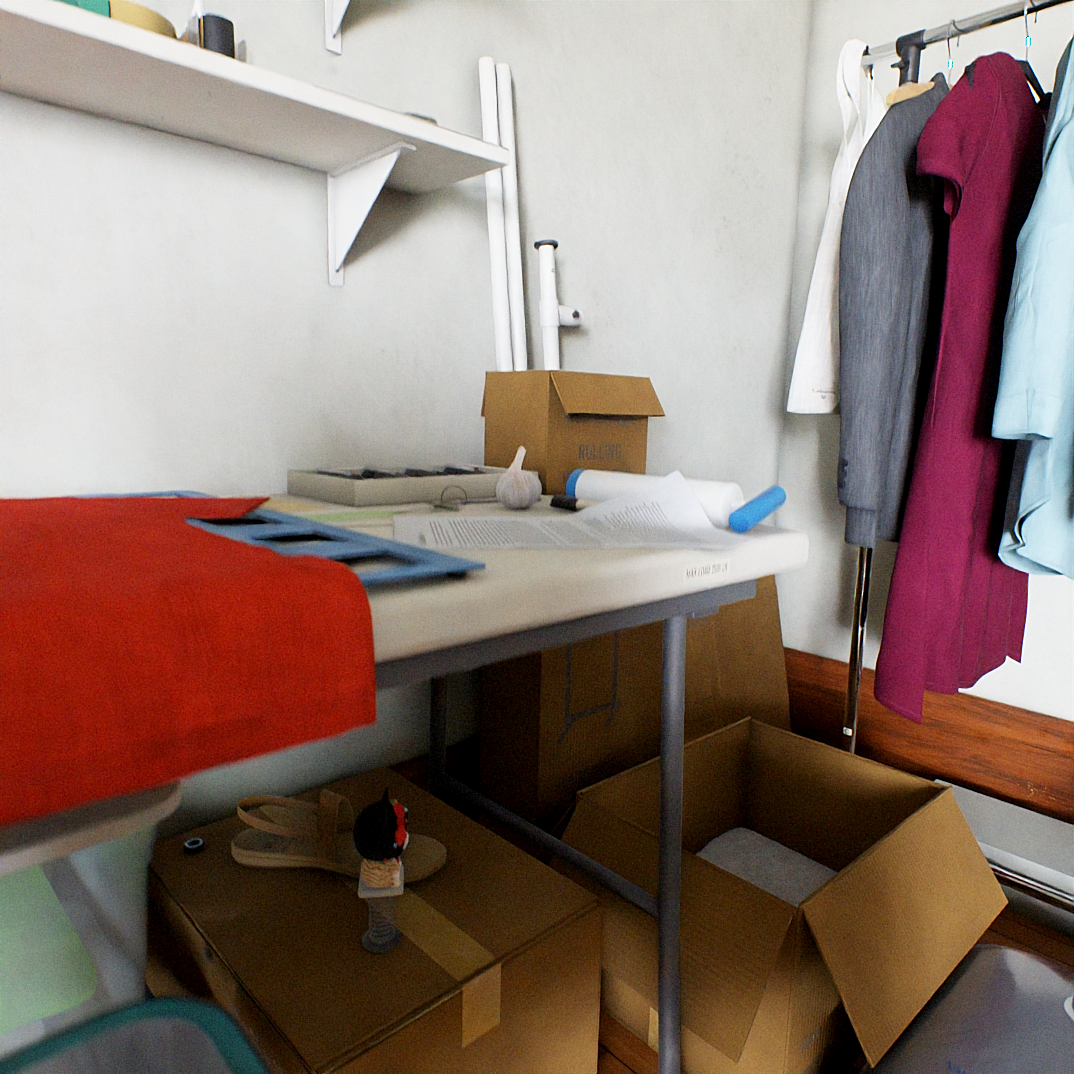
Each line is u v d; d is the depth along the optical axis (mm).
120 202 927
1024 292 1034
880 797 1275
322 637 433
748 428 1897
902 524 1237
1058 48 1508
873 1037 862
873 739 1874
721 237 1727
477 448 1339
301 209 1077
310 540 678
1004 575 1394
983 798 1584
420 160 1027
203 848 956
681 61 1565
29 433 894
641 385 1270
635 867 1029
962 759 1728
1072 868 1340
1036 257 1012
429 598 500
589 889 1050
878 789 1276
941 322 1179
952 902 1061
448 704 1368
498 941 806
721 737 1385
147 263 955
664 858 860
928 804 1131
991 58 1127
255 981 741
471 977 759
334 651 437
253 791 1139
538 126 1339
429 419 1264
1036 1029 903
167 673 377
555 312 1306
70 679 351
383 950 784
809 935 909
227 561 494
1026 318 1033
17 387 881
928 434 1184
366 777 1157
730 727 1397
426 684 1329
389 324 1192
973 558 1322
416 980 748
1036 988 970
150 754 370
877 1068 865
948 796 1176
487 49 1249
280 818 1035
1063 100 988
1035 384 1025
